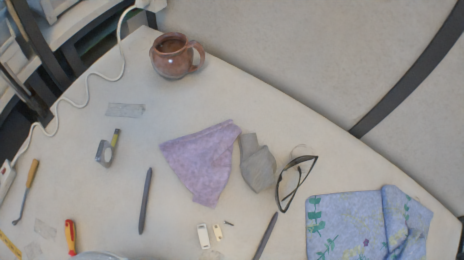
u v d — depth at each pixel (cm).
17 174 34.4
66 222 30.7
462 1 11.2
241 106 51.0
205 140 43.1
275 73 53.2
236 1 42.0
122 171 40.5
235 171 43.2
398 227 33.8
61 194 35.4
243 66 58.0
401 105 35.7
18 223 28.1
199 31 56.2
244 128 48.2
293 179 43.3
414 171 44.5
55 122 43.7
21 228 27.7
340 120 51.5
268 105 51.9
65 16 46.4
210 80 54.1
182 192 40.0
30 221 29.7
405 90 32.0
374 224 37.9
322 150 47.2
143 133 45.3
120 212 36.3
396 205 36.5
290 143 47.4
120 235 33.9
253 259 34.0
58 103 46.6
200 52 45.1
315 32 37.7
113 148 41.7
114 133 43.8
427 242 34.4
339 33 34.5
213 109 49.9
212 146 43.1
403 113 36.6
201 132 45.2
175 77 50.5
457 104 23.9
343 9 30.2
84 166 39.7
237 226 37.7
